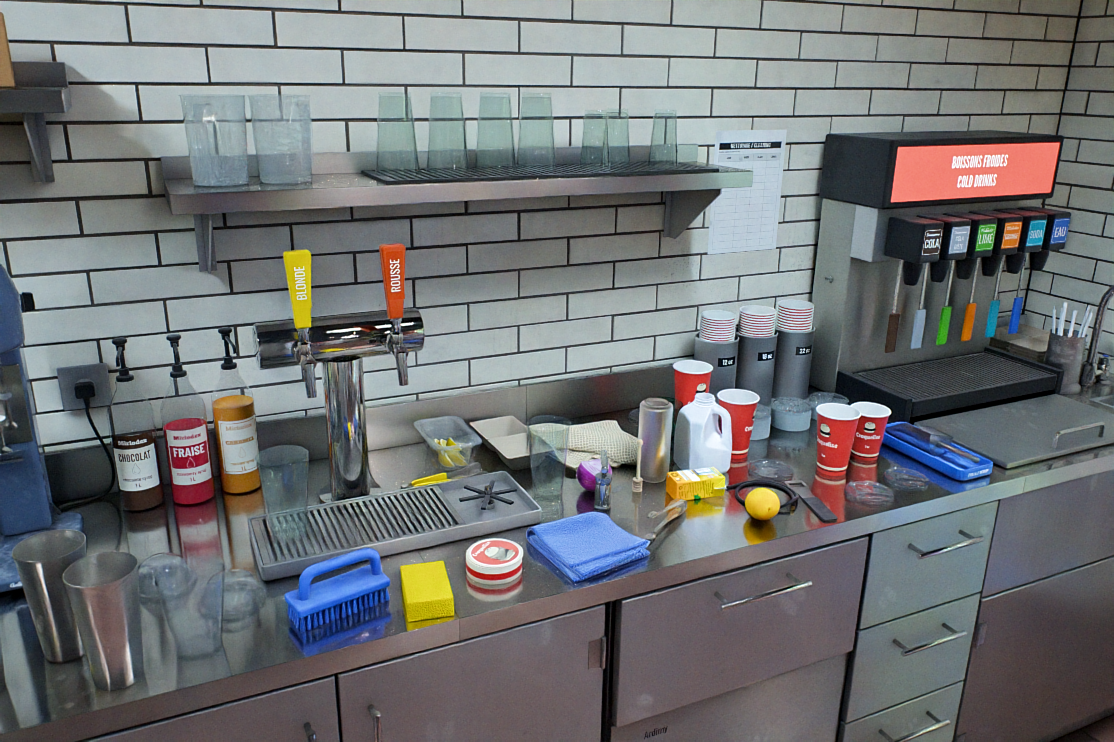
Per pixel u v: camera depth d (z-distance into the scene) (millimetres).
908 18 2240
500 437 1912
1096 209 2515
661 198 2091
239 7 1597
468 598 1401
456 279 1926
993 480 1839
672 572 1510
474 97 1825
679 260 2160
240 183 1563
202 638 1293
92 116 1546
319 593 1341
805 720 1810
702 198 1973
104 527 1600
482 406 2022
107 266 1626
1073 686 2212
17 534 1512
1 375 1419
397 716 1353
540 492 1757
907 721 1947
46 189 1550
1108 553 2101
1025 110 2512
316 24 1657
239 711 1236
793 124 2185
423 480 1760
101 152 1569
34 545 1235
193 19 1568
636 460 1862
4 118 1493
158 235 1648
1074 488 1960
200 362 1751
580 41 1888
